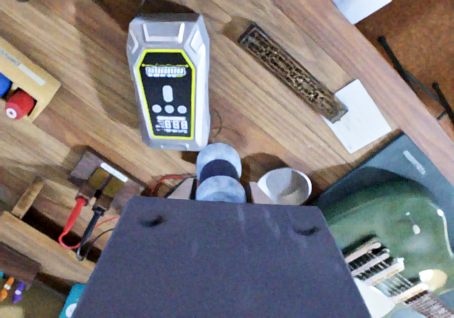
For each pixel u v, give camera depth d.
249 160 0.605
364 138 0.558
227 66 0.509
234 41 0.486
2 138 0.620
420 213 0.576
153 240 0.093
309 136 0.567
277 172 0.608
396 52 1.350
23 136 0.613
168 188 0.657
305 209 0.115
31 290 0.662
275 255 0.091
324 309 0.073
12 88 0.489
